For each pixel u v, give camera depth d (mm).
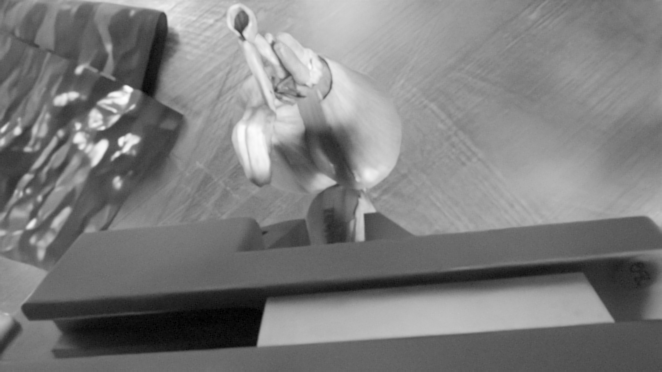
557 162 224
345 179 118
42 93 235
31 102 236
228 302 59
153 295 59
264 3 257
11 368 51
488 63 239
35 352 219
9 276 229
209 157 237
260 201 230
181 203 232
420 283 56
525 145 227
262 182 86
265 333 53
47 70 237
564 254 53
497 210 221
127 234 72
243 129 85
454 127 232
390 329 51
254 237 69
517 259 54
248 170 86
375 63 243
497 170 225
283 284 57
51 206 217
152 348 65
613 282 55
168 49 254
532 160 225
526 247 56
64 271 66
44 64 237
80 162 221
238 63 249
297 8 254
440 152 230
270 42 86
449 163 228
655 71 232
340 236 128
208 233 69
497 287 54
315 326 53
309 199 228
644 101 229
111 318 66
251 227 69
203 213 230
